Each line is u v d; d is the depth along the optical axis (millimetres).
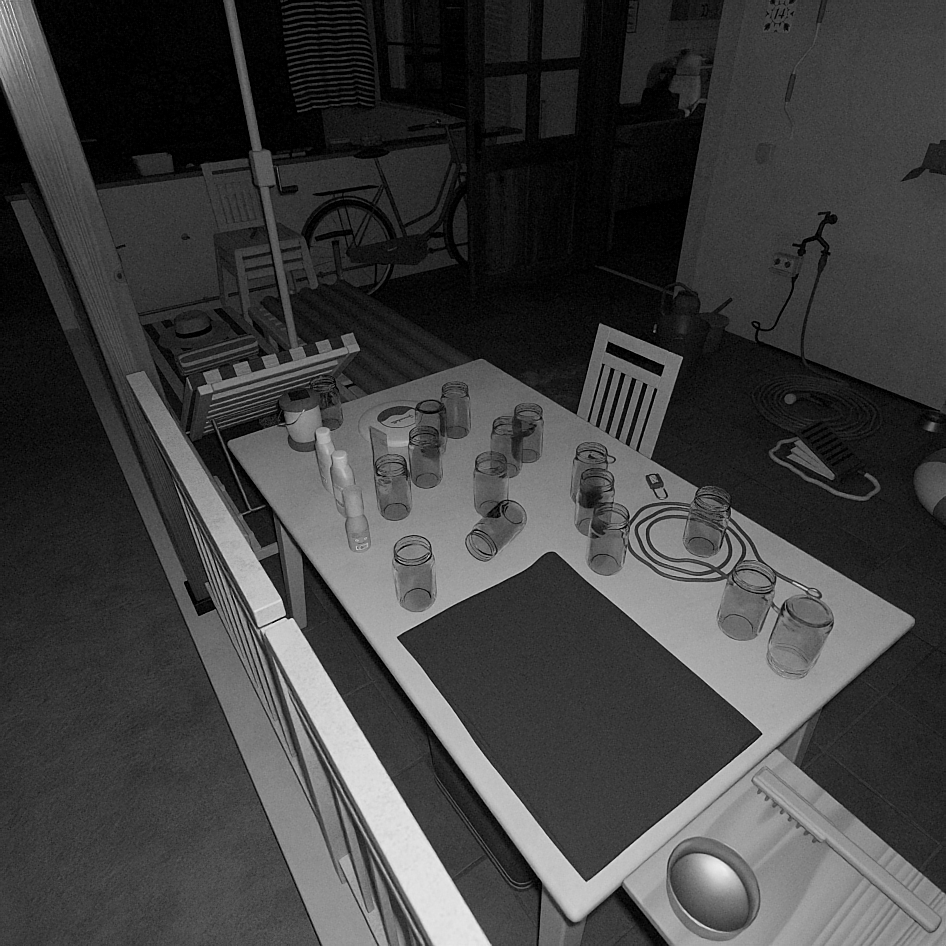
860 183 3091
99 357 2744
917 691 1890
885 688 1900
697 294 3859
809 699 1053
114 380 1525
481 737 1002
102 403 3084
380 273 4802
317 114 8833
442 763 1560
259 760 1594
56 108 1231
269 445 1703
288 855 1413
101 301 1430
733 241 3749
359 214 4494
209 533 1077
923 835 1564
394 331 3064
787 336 3673
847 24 2913
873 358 3320
